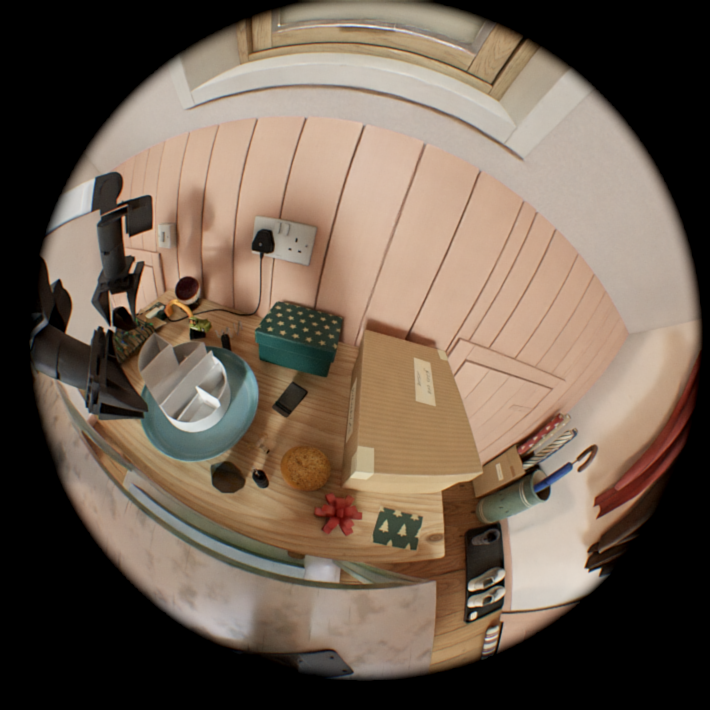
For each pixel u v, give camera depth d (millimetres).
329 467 267
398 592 122
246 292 484
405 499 270
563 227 289
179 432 219
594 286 353
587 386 597
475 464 229
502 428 743
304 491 242
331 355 388
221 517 162
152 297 491
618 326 397
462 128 207
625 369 398
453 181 306
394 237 389
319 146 284
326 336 409
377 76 139
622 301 315
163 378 204
